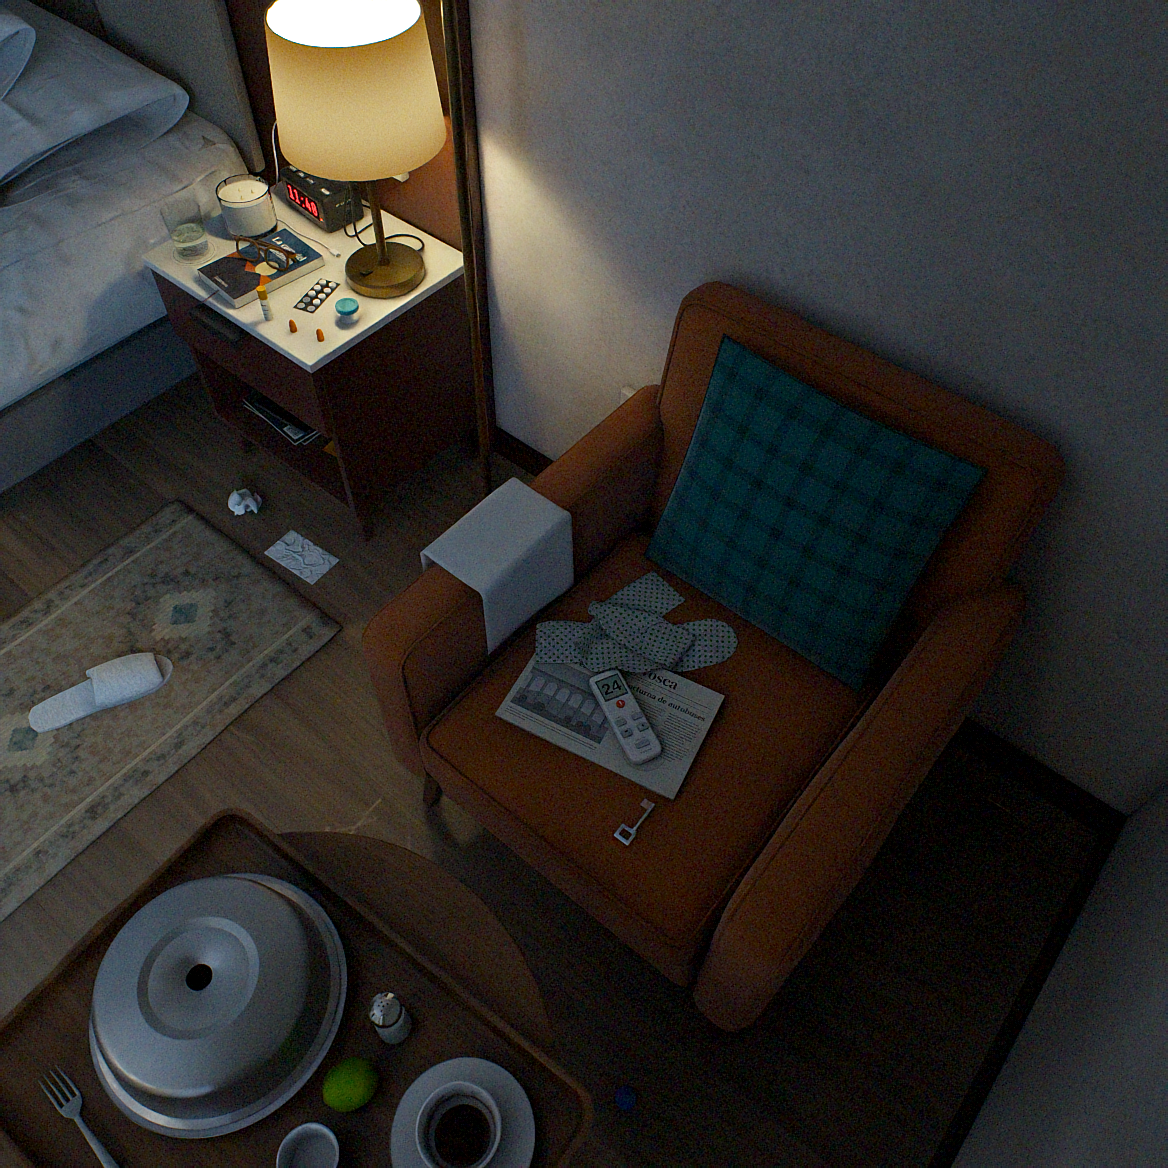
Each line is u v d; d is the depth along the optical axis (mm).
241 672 1959
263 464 2320
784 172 1377
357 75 1442
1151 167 1069
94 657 1977
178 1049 926
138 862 1728
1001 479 1293
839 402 1330
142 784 1807
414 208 1936
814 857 1158
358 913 1088
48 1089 987
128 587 2084
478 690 1477
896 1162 1473
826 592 1390
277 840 1134
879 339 1450
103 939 1072
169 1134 947
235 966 975
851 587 1371
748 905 1127
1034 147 1137
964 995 1624
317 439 2182
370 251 1864
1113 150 1084
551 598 1560
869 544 1330
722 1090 1529
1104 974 1301
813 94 1275
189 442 2358
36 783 1807
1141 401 1246
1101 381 1264
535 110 1607
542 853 1345
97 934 1064
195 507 2233
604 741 1411
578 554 1593
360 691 1951
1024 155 1150
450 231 1907
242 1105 953
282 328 1761
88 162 2023
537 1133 976
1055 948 1595
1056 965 1562
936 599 1442
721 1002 1307
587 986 1620
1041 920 1703
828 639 1430
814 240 1416
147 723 1888
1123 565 1418
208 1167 950
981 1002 1618
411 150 1560
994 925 1696
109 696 1885
